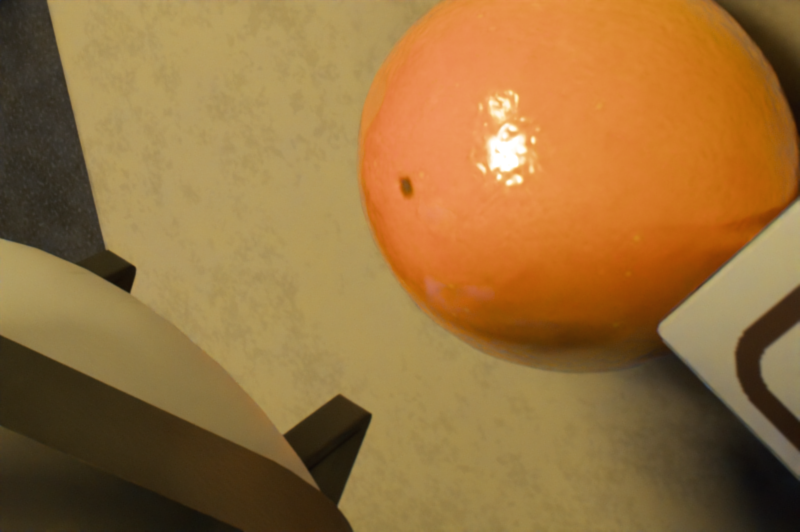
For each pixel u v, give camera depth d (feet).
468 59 0.806
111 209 1.408
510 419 1.127
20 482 0.344
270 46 1.211
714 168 0.761
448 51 0.820
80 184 5.239
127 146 1.369
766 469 0.984
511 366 1.115
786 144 0.799
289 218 1.243
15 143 5.454
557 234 0.764
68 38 1.392
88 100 1.393
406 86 0.835
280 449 0.411
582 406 1.077
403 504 1.229
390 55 0.884
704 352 0.675
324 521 0.378
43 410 0.333
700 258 0.766
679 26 0.793
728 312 0.662
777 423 0.658
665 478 1.042
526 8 0.811
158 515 0.360
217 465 0.364
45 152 5.338
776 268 0.640
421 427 1.194
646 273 0.765
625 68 0.772
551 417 1.100
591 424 1.076
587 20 0.792
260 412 0.420
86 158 1.419
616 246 0.759
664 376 1.023
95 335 0.407
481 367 1.135
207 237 1.321
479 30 0.815
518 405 1.119
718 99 0.774
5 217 5.613
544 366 0.843
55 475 0.352
